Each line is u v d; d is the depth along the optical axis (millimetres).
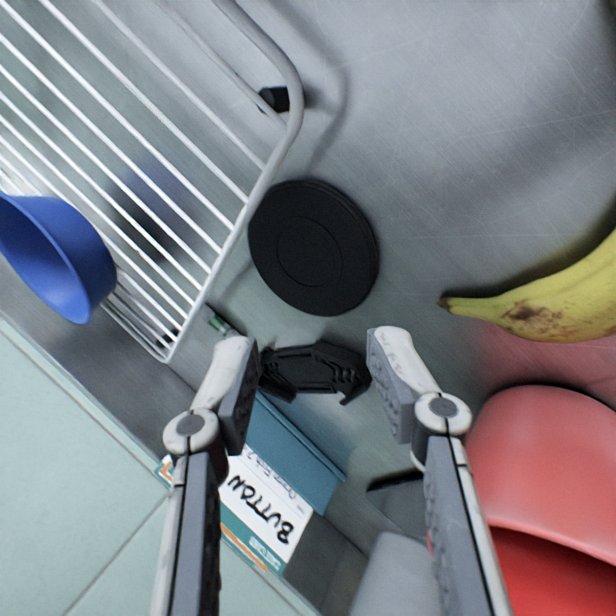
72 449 370
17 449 346
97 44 218
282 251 224
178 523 53
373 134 164
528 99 129
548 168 137
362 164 174
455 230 169
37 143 316
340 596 425
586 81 119
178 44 189
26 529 323
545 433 155
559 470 136
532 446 150
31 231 318
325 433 341
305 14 151
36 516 330
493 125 139
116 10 197
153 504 385
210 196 241
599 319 132
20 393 369
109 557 344
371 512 387
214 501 63
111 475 377
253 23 136
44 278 333
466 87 136
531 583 177
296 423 359
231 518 302
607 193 132
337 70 156
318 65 159
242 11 136
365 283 204
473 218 162
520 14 118
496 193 151
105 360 410
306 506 344
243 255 258
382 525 391
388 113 155
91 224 283
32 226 316
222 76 187
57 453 361
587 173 132
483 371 206
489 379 207
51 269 337
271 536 313
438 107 145
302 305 243
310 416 337
